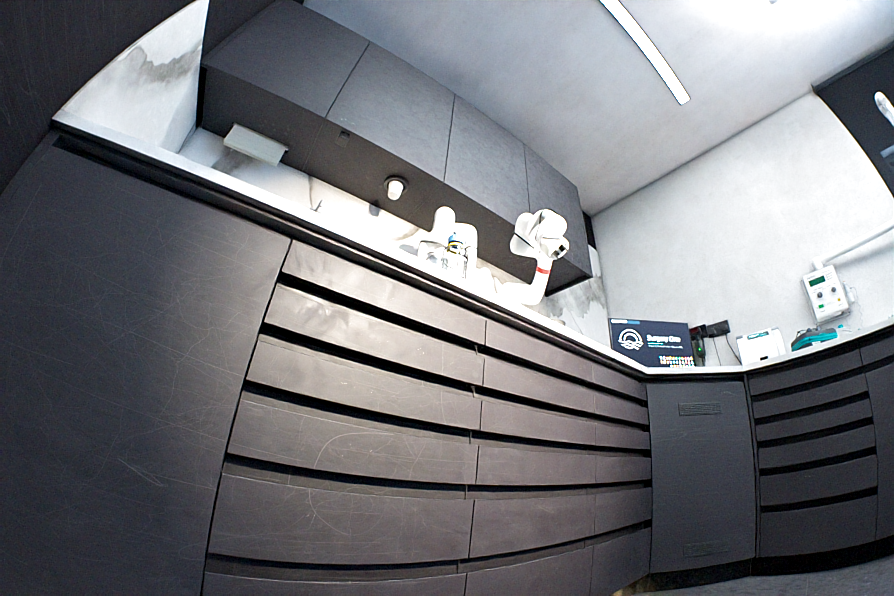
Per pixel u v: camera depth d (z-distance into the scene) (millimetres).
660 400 1215
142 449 370
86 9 295
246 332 515
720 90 1577
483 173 1492
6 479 224
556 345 1023
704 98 1672
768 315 1440
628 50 1562
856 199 1009
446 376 711
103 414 352
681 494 1022
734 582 791
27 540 211
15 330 295
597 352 1088
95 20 335
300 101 1036
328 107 1098
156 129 810
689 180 2127
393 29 1693
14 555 184
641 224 2439
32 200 344
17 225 321
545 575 672
